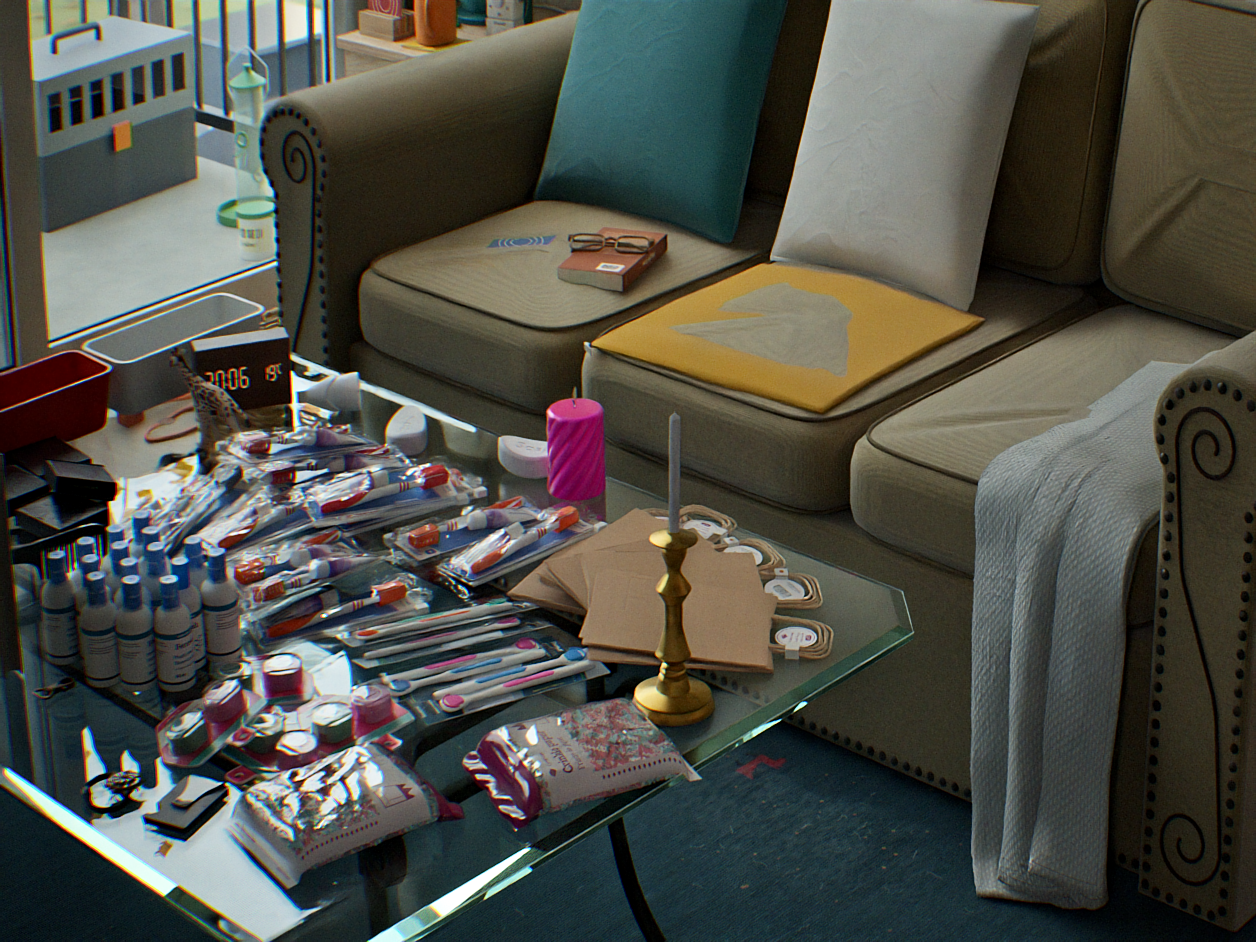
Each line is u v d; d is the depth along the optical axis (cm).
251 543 294.8
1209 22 371.1
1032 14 381.3
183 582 270.9
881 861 334.2
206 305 356.4
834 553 349.2
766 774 353.5
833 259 394.8
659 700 267.2
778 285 388.9
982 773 330.8
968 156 380.4
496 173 426.3
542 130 433.4
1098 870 319.2
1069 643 317.8
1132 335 372.5
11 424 319.2
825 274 392.7
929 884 329.5
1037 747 322.6
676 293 392.0
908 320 376.7
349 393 337.9
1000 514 325.3
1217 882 316.4
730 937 317.1
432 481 306.8
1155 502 318.6
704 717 267.5
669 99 409.2
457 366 386.0
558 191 425.0
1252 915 320.9
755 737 362.7
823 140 394.7
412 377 397.3
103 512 305.4
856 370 359.7
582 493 316.4
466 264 391.4
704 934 317.5
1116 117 386.9
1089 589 315.6
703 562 296.6
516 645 279.6
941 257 381.2
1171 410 305.1
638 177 412.2
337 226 399.3
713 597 288.4
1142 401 345.2
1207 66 369.5
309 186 397.9
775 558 302.2
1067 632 317.9
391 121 403.4
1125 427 338.3
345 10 500.8
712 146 406.2
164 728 260.6
